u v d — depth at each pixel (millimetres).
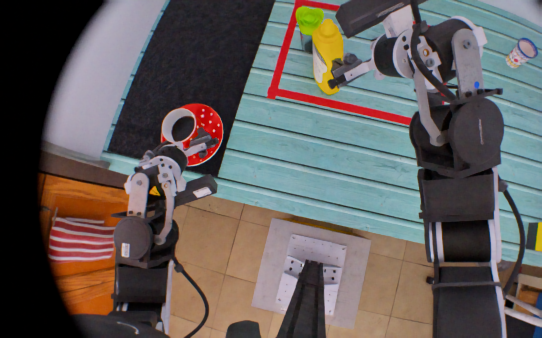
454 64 217
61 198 738
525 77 627
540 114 611
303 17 525
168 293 363
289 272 832
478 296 230
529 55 587
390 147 594
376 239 1333
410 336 1261
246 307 1278
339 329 1266
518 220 274
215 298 1283
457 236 275
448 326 212
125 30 553
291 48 630
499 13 658
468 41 201
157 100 605
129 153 584
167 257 379
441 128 238
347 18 240
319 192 577
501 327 194
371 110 607
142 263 325
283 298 830
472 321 206
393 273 1308
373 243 1330
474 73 211
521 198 578
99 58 504
